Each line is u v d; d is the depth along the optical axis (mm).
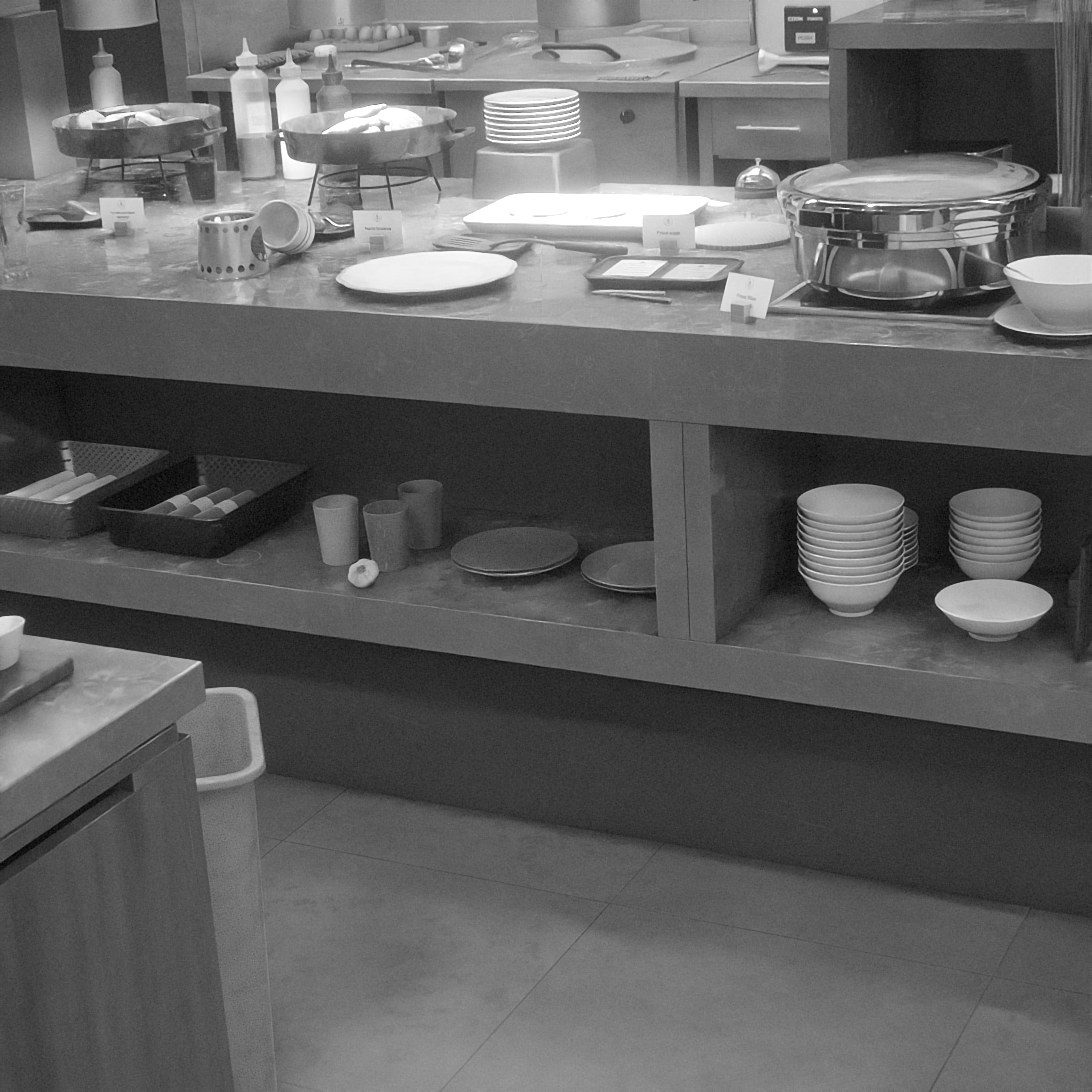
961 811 3243
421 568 3460
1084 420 2743
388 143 3845
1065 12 3140
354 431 3794
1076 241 3198
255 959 2787
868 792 3304
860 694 3016
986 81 3643
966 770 3217
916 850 3300
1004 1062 2866
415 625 3322
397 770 3703
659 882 3382
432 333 3134
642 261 3330
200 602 3501
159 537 3581
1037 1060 2866
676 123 5553
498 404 3124
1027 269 2882
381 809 3678
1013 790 3193
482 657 3286
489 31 6494
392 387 3196
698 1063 2904
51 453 3968
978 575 3203
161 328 3352
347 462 3823
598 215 3710
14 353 3502
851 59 3368
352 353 3208
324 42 6554
